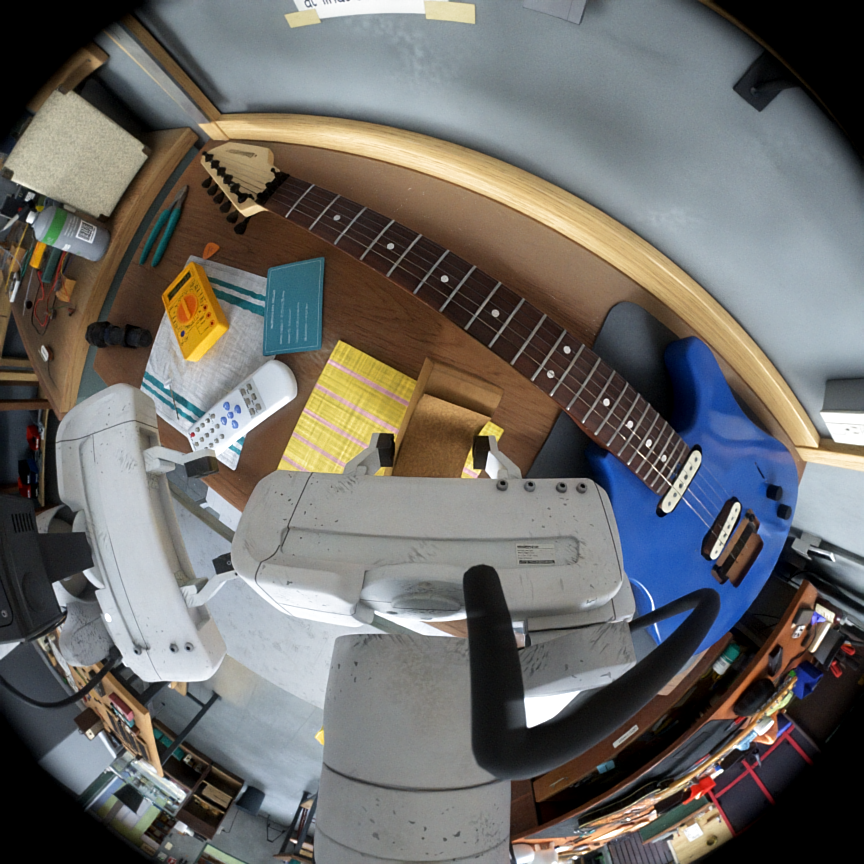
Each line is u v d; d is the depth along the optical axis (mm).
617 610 113
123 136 209
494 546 134
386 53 141
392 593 120
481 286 227
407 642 84
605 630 75
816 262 90
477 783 51
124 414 137
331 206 227
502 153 231
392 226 227
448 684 74
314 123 249
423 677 75
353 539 138
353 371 310
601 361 226
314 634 521
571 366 226
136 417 143
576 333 291
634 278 277
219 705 1443
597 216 234
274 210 231
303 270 307
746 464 229
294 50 141
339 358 310
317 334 310
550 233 286
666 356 262
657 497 239
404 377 306
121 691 487
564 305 290
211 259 319
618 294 284
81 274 327
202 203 317
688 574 242
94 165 199
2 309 625
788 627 377
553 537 134
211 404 327
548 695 98
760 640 435
